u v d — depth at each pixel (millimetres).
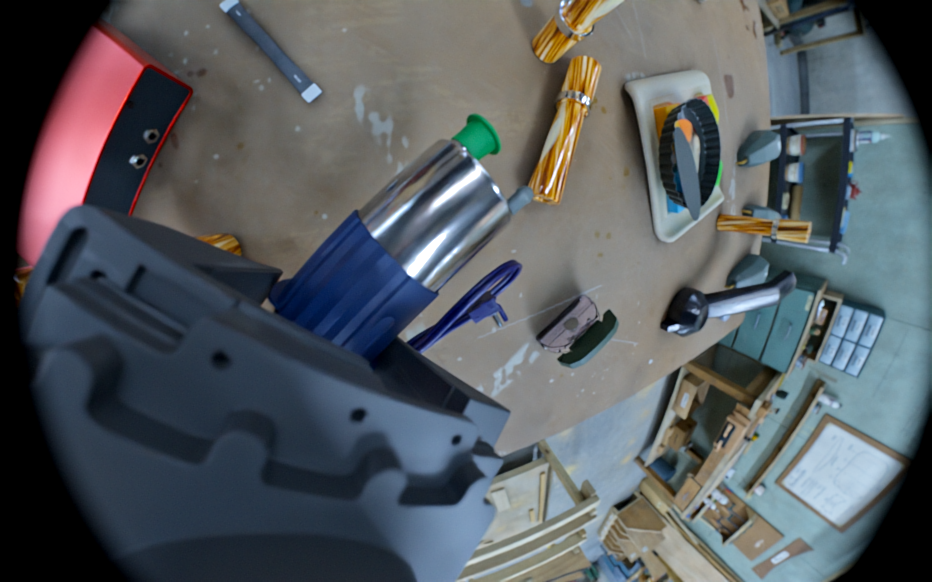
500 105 172
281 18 105
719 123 260
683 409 1737
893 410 560
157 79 70
